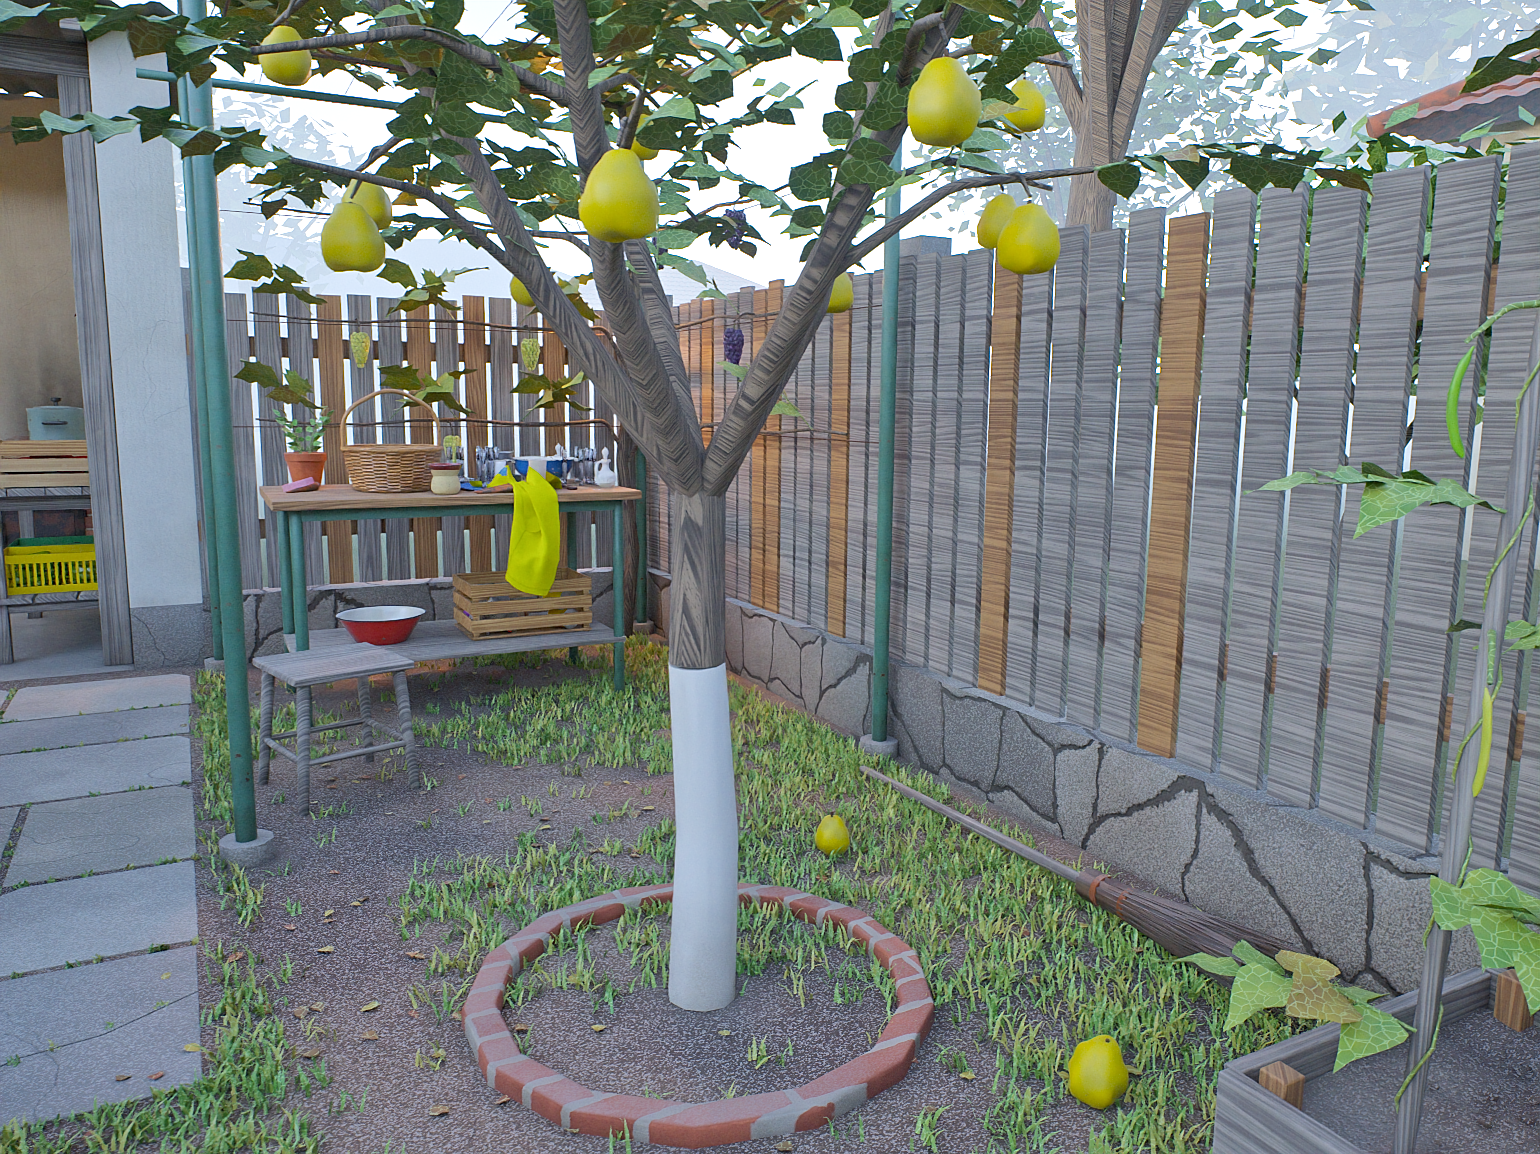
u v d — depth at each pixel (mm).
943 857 2603
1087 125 7328
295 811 2877
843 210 1582
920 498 3204
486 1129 1633
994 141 1665
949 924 2292
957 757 3116
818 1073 1779
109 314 4130
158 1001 1963
